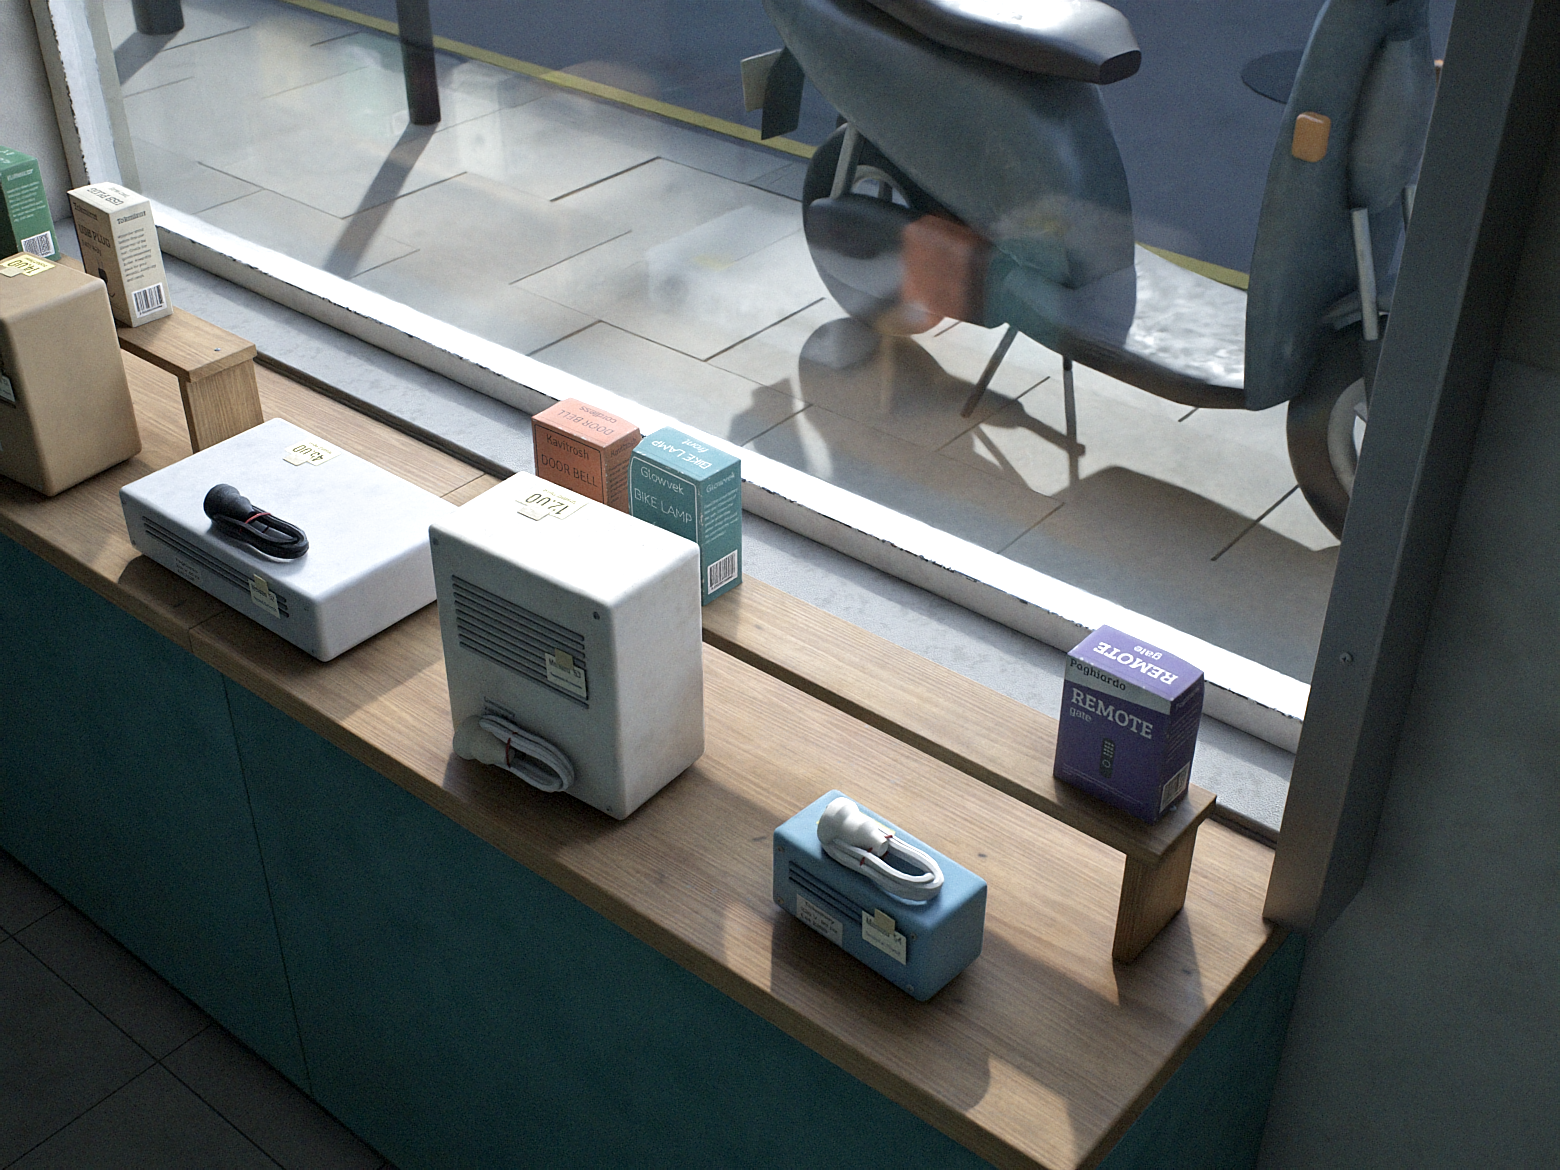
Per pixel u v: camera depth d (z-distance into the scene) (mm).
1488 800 1257
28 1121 2104
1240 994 1313
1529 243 1068
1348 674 1189
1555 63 984
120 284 1875
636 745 1386
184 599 1680
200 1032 2217
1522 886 1269
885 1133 1297
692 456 1435
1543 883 1257
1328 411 3087
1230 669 1516
